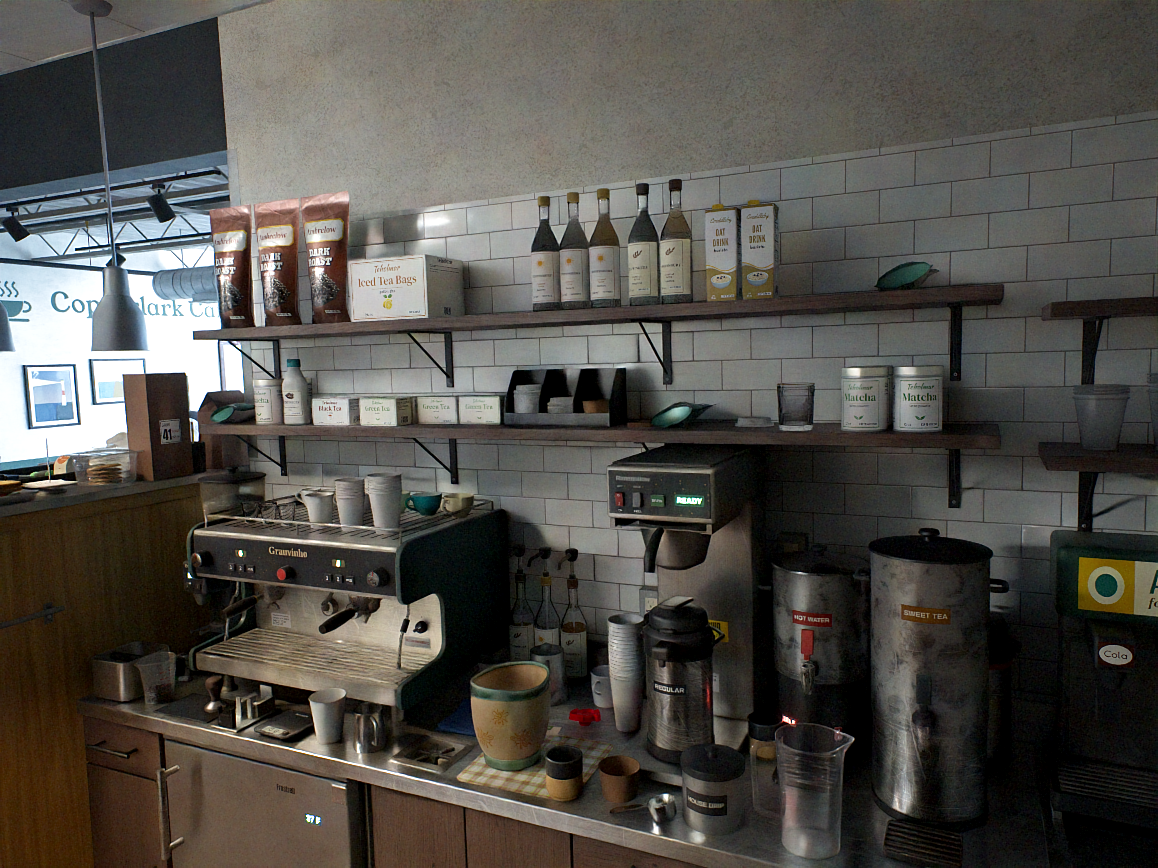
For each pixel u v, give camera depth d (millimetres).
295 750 2006
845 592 1821
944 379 1951
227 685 2378
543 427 2179
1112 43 1754
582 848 1697
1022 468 1900
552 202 2344
